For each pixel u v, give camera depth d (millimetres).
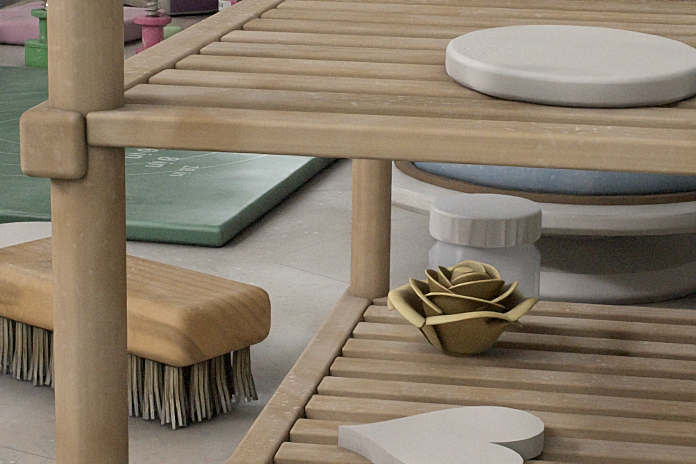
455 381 603
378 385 592
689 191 798
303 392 585
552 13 496
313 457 531
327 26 466
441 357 624
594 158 337
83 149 352
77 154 351
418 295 613
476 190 799
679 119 355
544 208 777
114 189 357
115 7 351
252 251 892
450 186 808
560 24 476
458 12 497
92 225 357
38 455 630
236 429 658
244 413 674
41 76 1293
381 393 587
